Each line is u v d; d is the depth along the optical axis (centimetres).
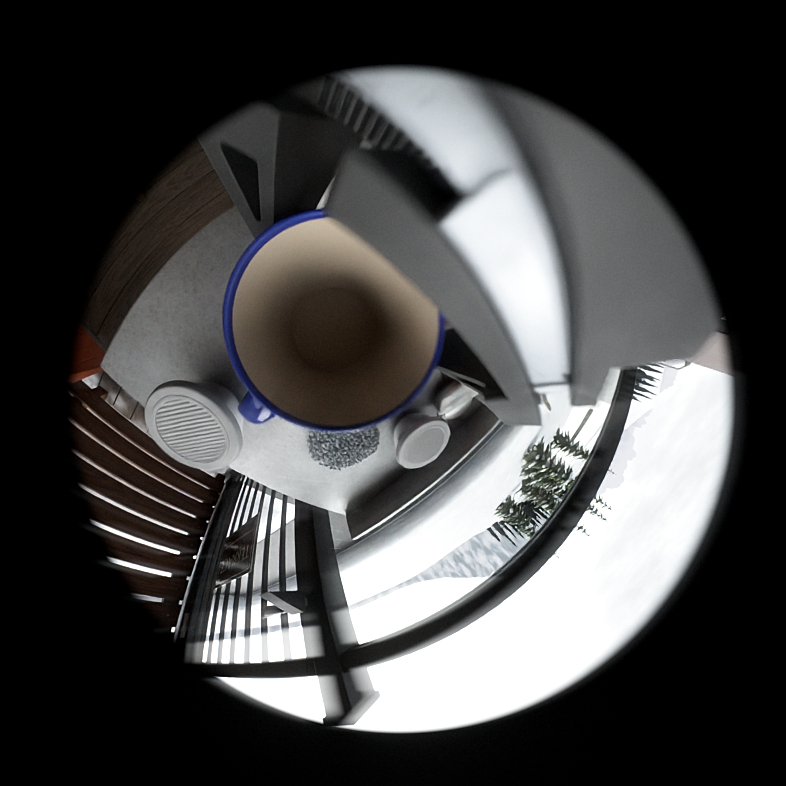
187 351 7.0
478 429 25.8
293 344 10.5
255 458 13.4
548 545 11.4
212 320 7.4
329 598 16.0
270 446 13.8
